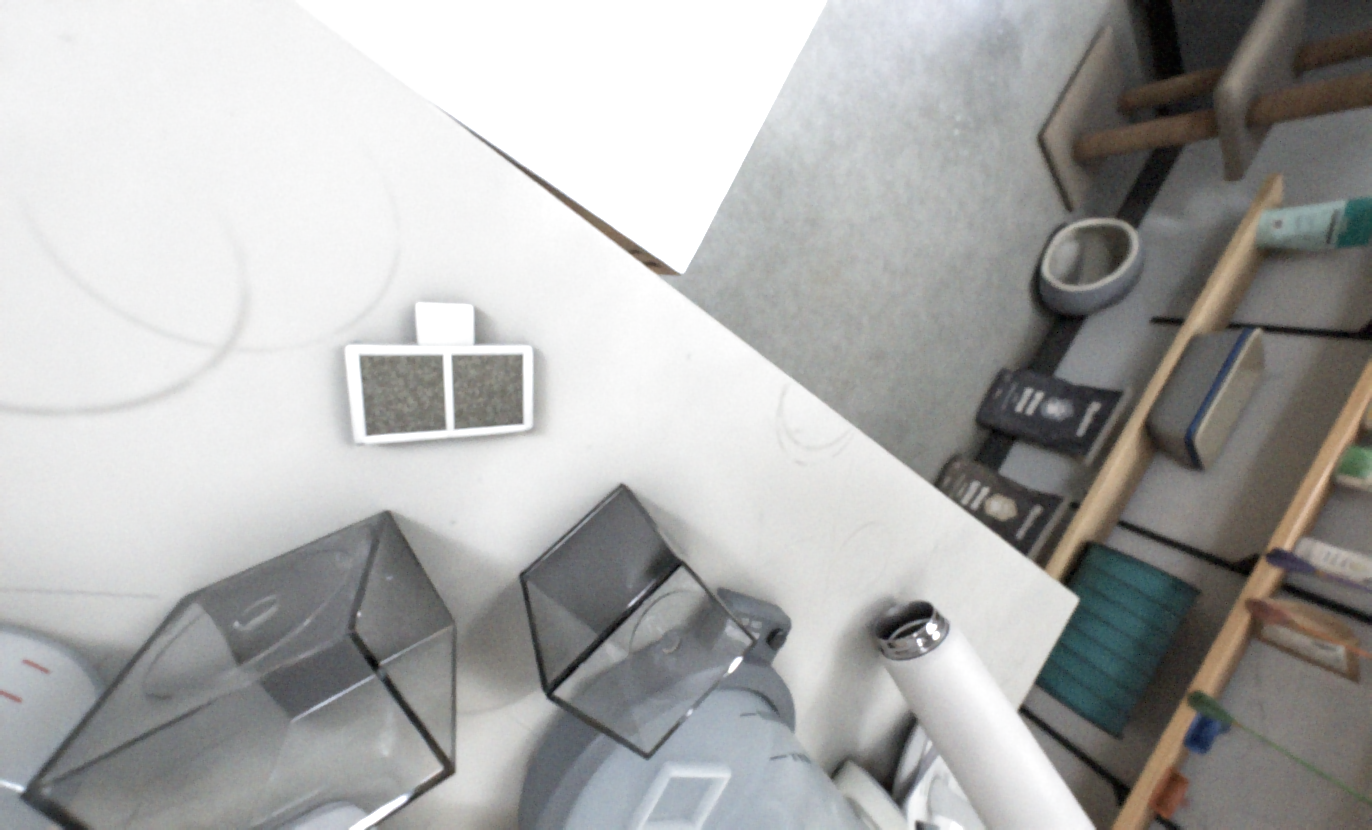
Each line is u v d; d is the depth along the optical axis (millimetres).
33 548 153
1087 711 1232
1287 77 1384
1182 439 1321
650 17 320
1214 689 1127
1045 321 1950
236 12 144
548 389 220
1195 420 1304
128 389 154
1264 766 1128
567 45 301
